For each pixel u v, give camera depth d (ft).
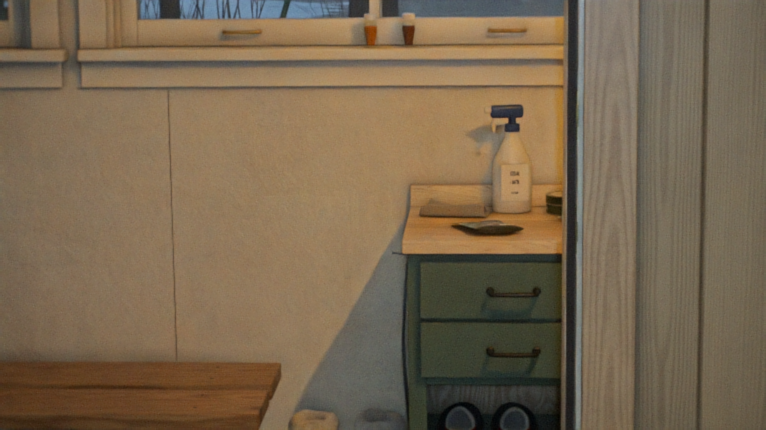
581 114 7.027
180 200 13.628
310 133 13.480
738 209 7.061
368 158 13.489
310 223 13.603
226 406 12.529
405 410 13.824
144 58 13.299
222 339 13.804
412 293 12.380
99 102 13.528
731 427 7.221
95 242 13.723
